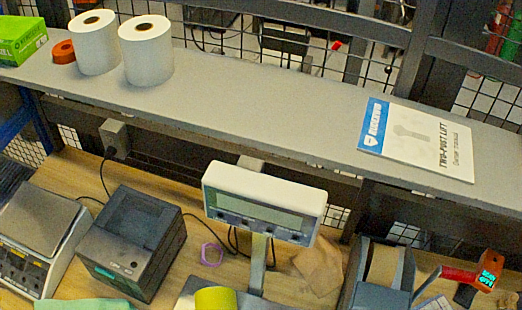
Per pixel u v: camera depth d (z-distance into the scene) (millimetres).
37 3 982
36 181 1245
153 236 943
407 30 642
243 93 714
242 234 1147
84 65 732
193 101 694
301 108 690
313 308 987
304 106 694
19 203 1058
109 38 713
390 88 3174
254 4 712
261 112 679
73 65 774
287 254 1104
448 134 651
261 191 636
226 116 669
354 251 1013
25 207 1050
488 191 567
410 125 662
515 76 609
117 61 764
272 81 742
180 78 741
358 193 967
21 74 755
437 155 613
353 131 654
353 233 1157
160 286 1016
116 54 752
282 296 1012
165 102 691
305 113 681
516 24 2985
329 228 1169
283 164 998
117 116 1105
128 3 4189
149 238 938
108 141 1089
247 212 665
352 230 1076
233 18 3911
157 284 984
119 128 1065
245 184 645
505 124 1583
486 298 979
